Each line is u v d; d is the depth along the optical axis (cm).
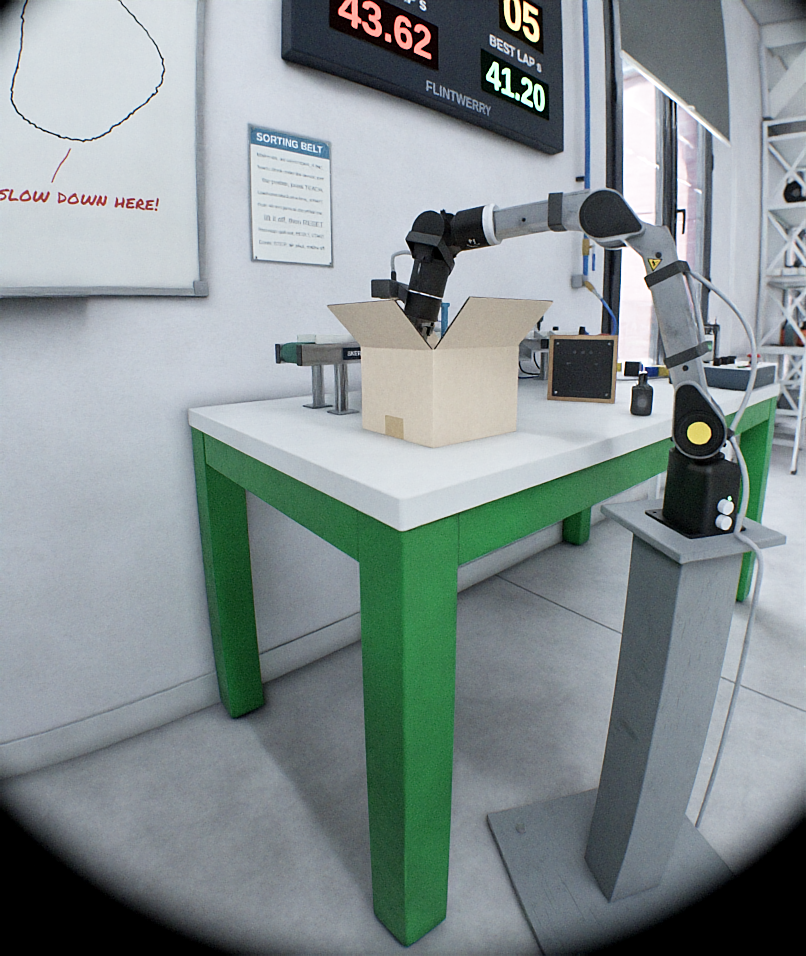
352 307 71.3
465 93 140.2
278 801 91.2
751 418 132.2
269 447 73.4
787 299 431.2
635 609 65.7
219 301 108.9
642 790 62.5
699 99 243.6
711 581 58.2
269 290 116.2
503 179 163.9
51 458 90.8
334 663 135.5
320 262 123.7
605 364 108.8
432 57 130.6
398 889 60.6
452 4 132.8
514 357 78.3
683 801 65.0
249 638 112.5
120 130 89.9
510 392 78.7
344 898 71.8
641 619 64.4
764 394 137.2
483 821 87.0
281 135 112.7
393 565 52.4
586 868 74.5
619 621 153.0
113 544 100.1
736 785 88.8
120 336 96.7
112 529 99.7
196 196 101.4
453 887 73.9
